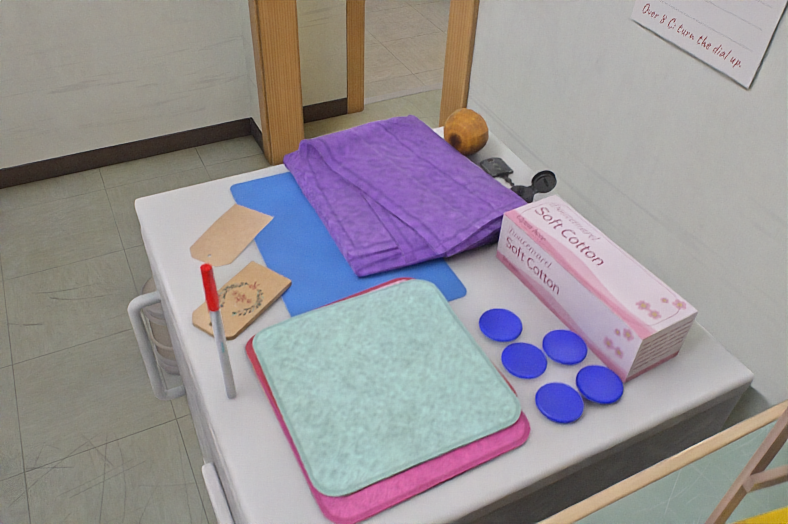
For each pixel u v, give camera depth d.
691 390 0.585
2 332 1.643
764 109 0.570
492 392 0.566
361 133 0.789
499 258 0.697
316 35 2.211
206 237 0.705
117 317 1.692
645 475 0.524
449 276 0.675
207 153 2.235
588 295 0.591
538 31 0.808
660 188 0.701
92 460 1.401
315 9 2.154
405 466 0.512
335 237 0.688
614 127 0.737
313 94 2.344
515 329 0.619
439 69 2.732
